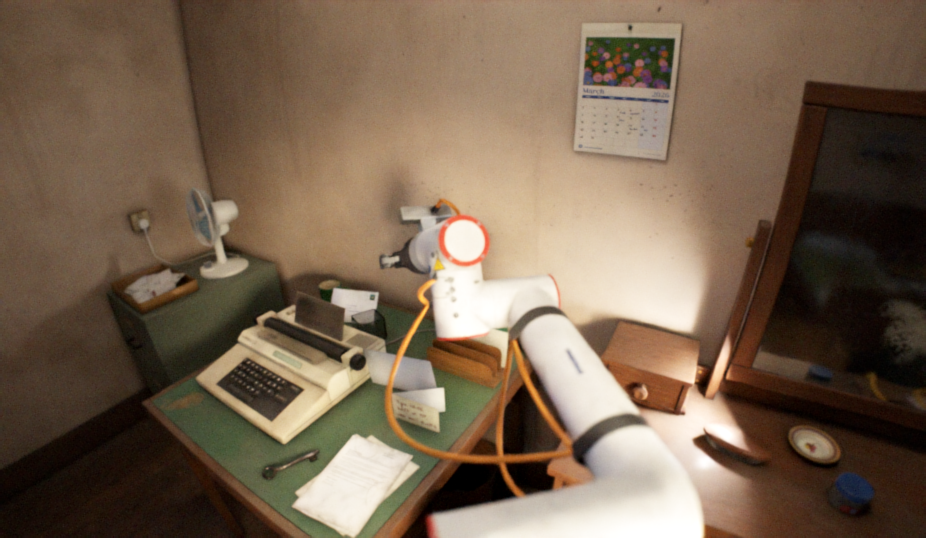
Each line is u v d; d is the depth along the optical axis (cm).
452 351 113.6
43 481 141.2
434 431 93.4
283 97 138.7
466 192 117.0
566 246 108.3
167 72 155.4
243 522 135.7
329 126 133.1
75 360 149.2
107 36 130.4
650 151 87.3
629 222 97.2
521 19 89.2
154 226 170.2
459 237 59.5
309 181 149.2
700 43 73.6
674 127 83.3
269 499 75.1
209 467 81.1
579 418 41.7
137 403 176.1
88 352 153.8
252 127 154.3
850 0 57.7
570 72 89.3
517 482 156.1
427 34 102.3
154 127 158.2
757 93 72.2
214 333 159.6
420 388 99.7
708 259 90.9
